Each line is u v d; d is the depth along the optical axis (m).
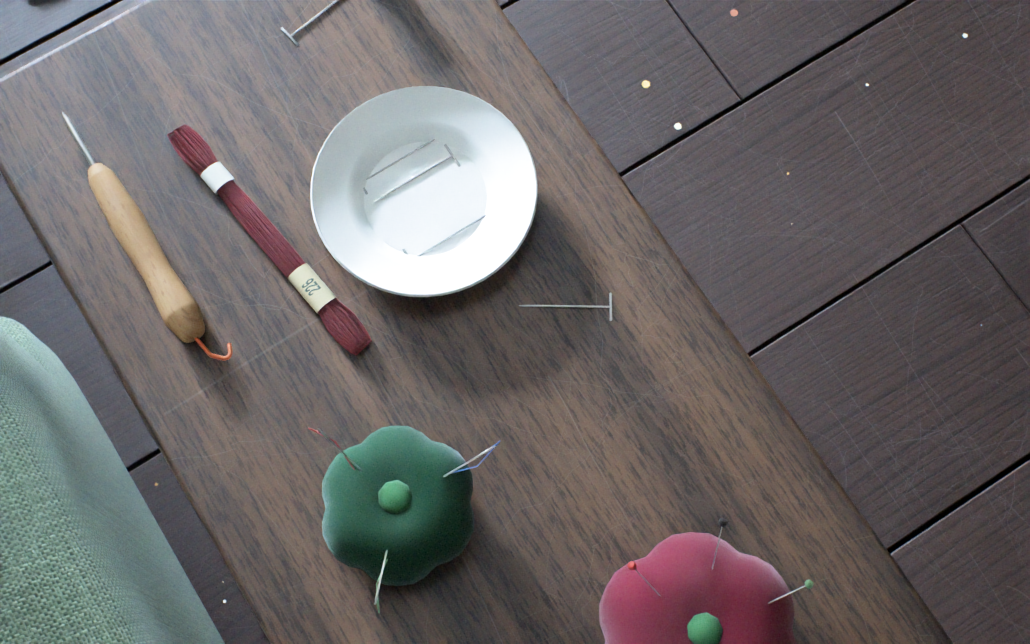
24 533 0.677
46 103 0.721
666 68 1.398
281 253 0.690
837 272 1.336
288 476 0.664
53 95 0.722
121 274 0.694
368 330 0.686
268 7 0.738
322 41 0.732
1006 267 1.338
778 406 0.675
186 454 0.667
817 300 1.327
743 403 0.676
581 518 0.659
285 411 0.674
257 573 0.651
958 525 1.265
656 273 0.695
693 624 0.599
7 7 1.416
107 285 0.692
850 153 1.372
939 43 1.407
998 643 1.234
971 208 1.355
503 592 0.649
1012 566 1.254
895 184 1.362
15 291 1.328
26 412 0.728
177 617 0.802
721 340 0.685
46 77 0.725
